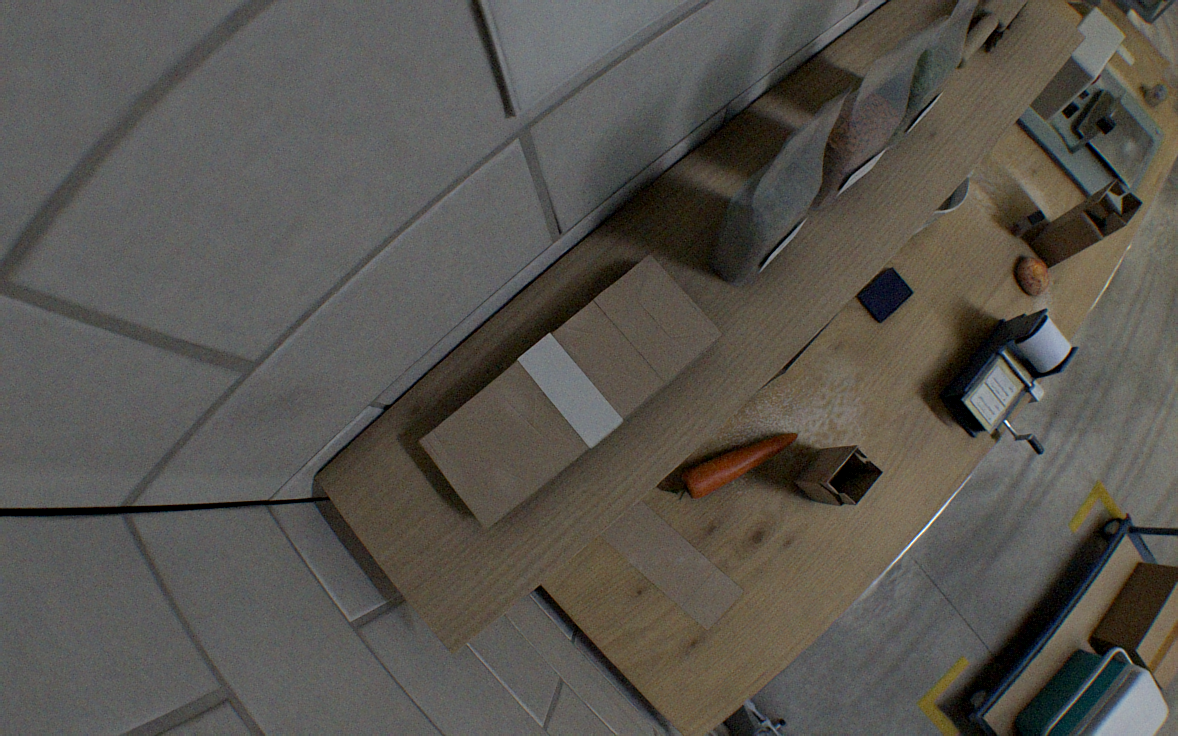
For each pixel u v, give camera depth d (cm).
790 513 105.3
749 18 44.7
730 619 102.2
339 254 33.2
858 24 62.8
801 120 60.5
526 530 54.2
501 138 35.8
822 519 104.5
